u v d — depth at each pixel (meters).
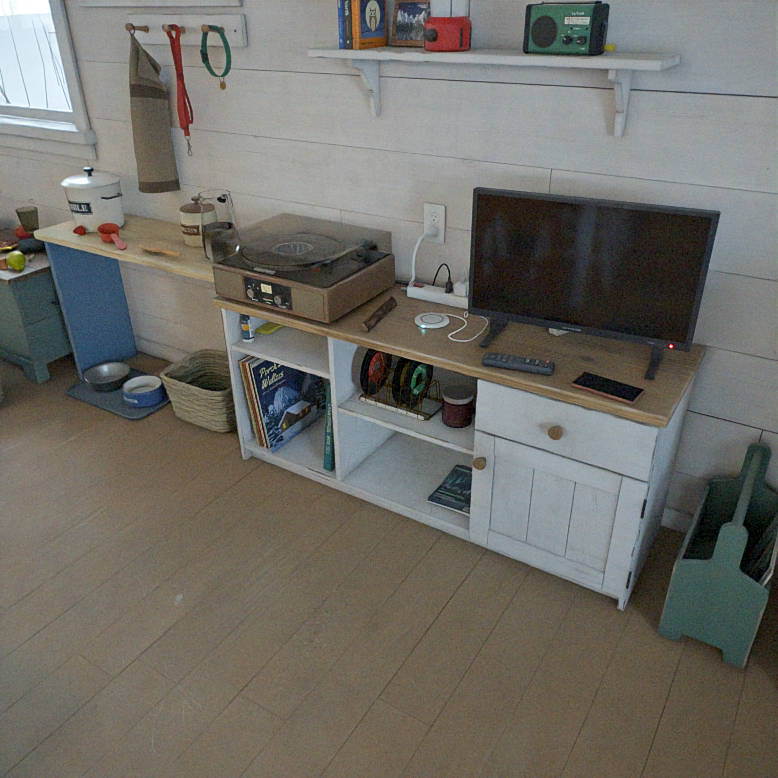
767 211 1.613
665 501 2.025
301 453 2.346
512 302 1.800
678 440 1.902
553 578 1.931
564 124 1.773
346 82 2.052
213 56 2.270
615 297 1.676
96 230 2.596
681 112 1.621
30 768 1.478
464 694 1.618
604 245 1.632
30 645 1.758
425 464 2.282
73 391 2.869
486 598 1.871
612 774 1.449
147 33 2.350
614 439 1.602
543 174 1.856
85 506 2.231
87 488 2.312
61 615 1.841
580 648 1.726
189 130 2.463
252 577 1.950
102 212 2.571
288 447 2.378
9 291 2.749
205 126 2.415
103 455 2.476
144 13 2.347
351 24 1.797
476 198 1.719
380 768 1.467
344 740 1.523
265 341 2.236
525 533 1.877
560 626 1.786
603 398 1.586
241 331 2.247
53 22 2.569
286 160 2.291
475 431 1.810
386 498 2.133
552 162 1.830
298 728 1.550
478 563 1.985
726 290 1.734
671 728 1.537
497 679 1.652
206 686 1.647
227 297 2.141
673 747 1.499
